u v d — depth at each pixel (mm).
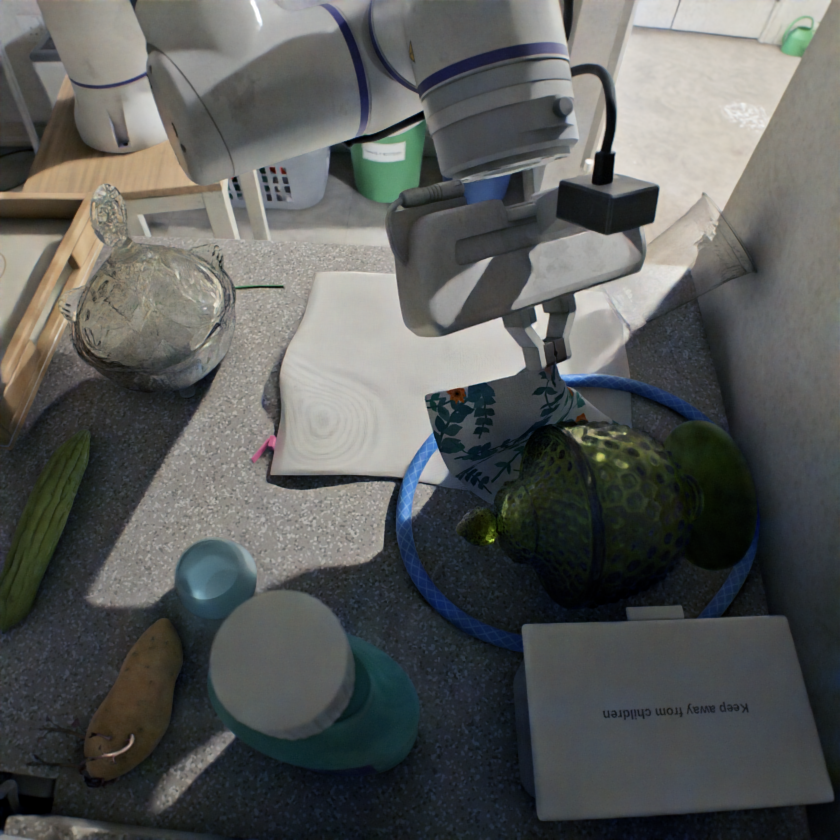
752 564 537
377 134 492
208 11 392
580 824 432
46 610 504
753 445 598
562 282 421
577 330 672
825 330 492
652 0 2733
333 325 668
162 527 546
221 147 419
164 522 549
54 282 608
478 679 485
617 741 367
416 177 2084
